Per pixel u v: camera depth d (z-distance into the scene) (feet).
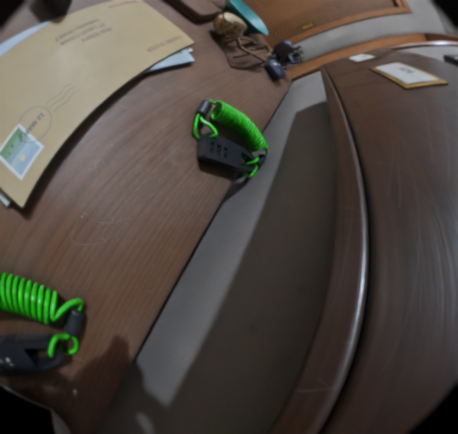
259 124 0.748
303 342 0.195
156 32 0.347
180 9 0.442
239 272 0.373
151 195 0.366
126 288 0.295
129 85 0.329
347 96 0.221
